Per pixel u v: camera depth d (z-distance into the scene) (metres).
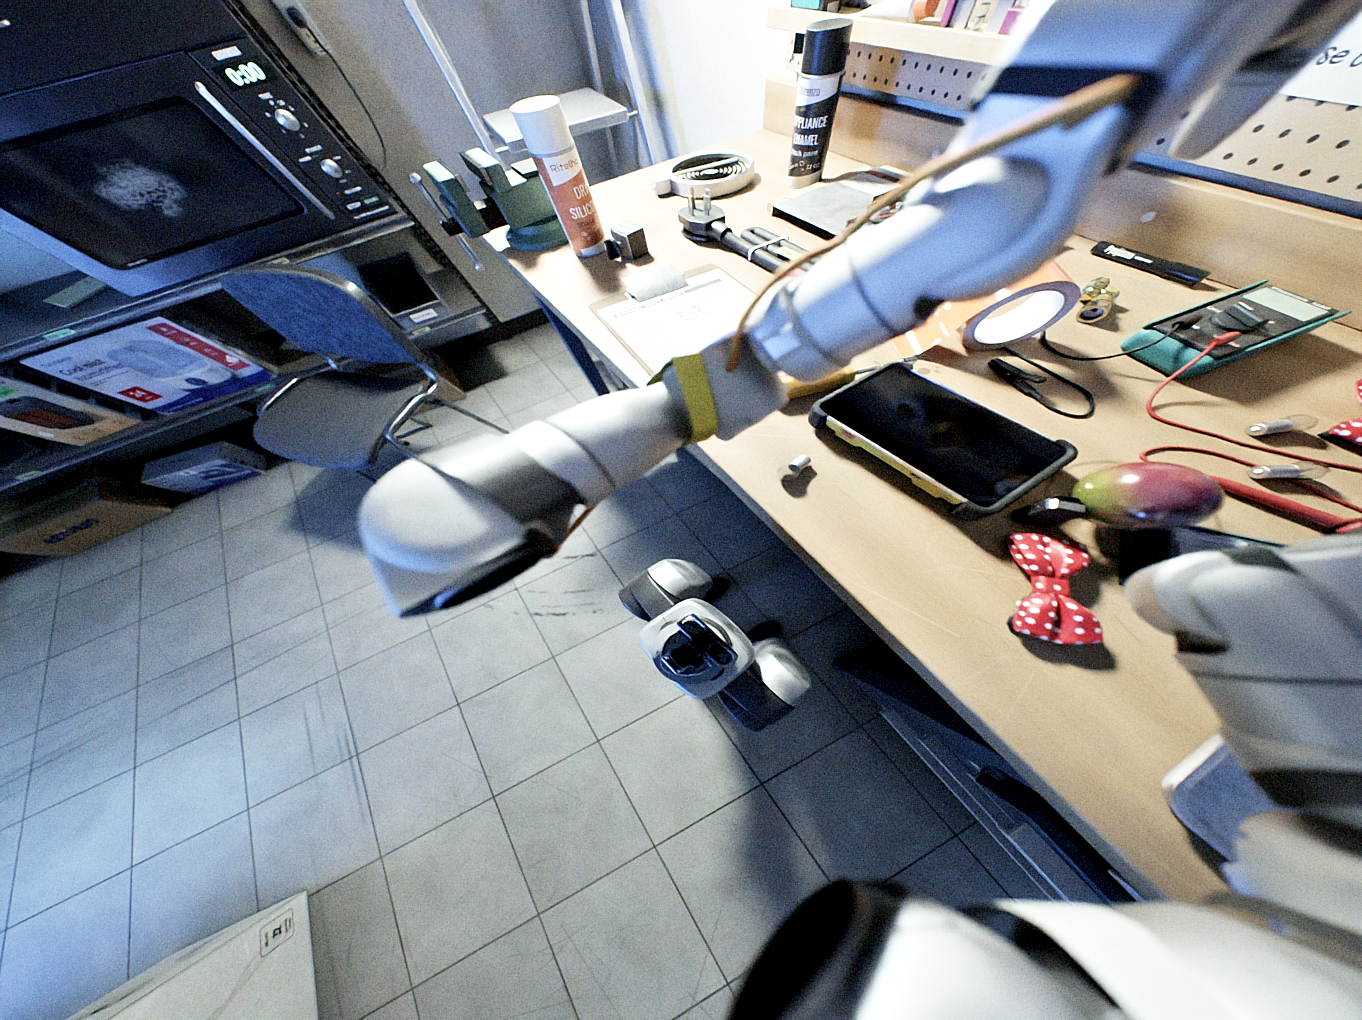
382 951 0.879
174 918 0.946
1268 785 0.141
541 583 1.276
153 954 0.917
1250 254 0.433
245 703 1.184
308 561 1.412
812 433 0.419
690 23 0.821
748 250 0.573
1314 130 0.363
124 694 1.238
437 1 0.990
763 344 0.183
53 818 1.083
